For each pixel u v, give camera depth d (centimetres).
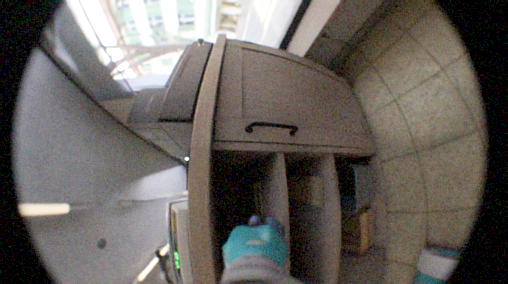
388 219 35.0
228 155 29.4
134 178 159.2
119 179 120.9
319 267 27.1
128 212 128.6
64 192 33.7
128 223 121.8
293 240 45.3
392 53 29.4
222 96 29.0
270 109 32.4
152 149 227.8
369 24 33.0
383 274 23.5
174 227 21.0
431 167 18.8
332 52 61.9
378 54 37.7
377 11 23.2
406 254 18.2
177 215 20.5
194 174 19.8
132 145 156.5
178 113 24.1
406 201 28.2
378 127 47.4
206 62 33.1
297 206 46.9
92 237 50.9
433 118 17.6
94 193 71.8
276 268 7.3
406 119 31.0
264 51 42.4
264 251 9.1
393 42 26.2
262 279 6.0
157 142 36.0
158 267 160.3
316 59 70.4
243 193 67.3
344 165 42.5
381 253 25.4
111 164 106.8
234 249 9.7
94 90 62.2
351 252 35.9
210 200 21.6
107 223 80.5
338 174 66.5
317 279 25.6
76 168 51.7
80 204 44.6
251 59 39.0
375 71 43.2
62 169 35.1
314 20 38.4
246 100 31.4
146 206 185.4
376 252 27.3
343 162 61.9
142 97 24.9
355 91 60.3
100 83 58.3
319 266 27.3
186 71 28.6
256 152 27.8
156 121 24.2
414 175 26.6
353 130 42.0
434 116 17.0
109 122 100.4
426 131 21.5
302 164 46.5
